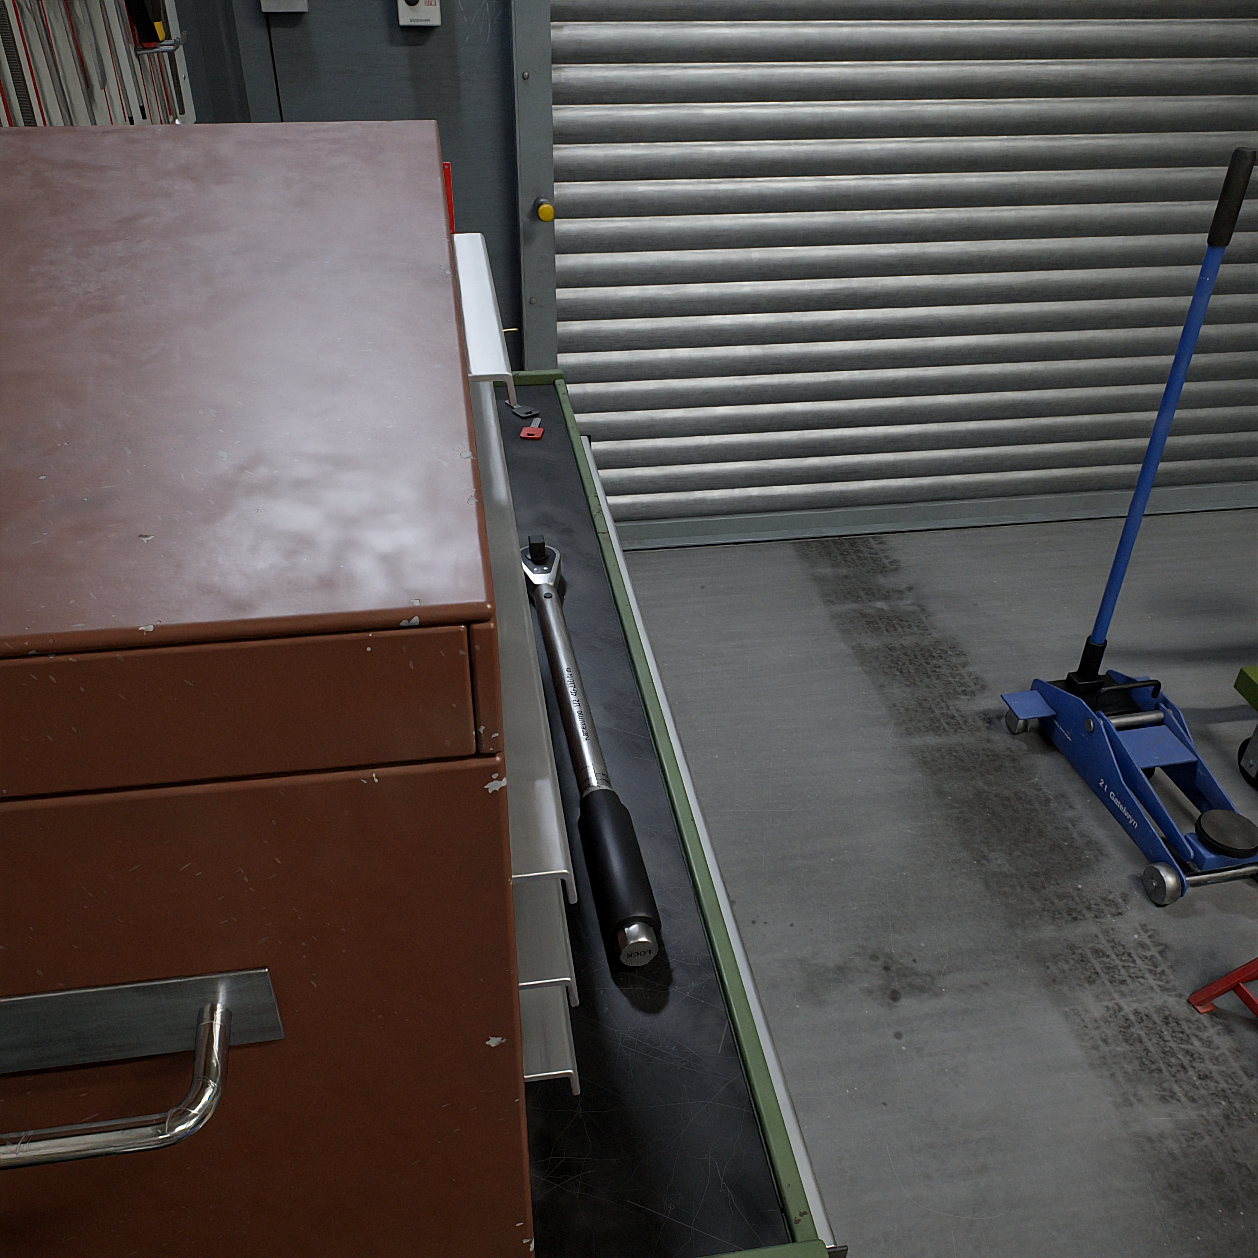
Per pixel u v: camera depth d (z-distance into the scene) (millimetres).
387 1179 448
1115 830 2101
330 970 376
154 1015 372
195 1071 360
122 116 1400
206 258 554
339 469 370
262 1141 422
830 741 2299
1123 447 2998
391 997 388
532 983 448
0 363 441
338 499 353
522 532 1065
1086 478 3034
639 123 2359
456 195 2435
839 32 2322
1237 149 1721
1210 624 2667
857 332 2698
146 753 315
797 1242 514
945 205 2566
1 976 354
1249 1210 1515
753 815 2120
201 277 530
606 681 877
